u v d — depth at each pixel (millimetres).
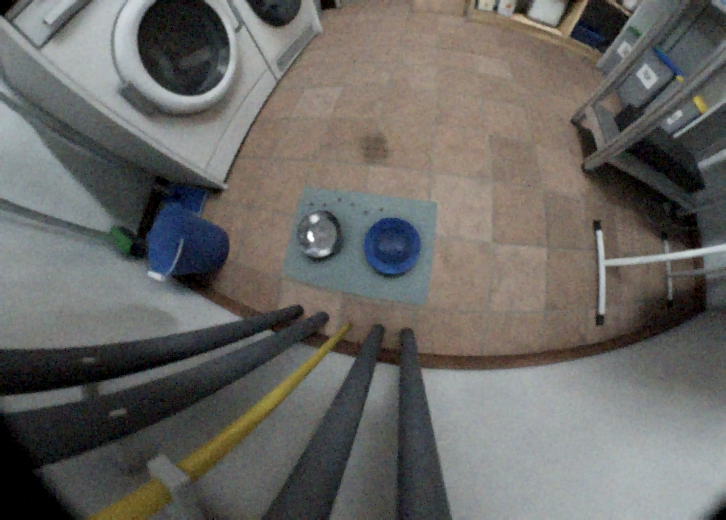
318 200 586
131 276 281
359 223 556
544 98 718
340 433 102
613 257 465
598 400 148
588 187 561
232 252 545
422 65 799
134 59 172
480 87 738
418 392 182
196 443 60
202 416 95
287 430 132
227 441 59
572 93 744
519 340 423
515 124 663
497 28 975
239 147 695
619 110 715
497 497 56
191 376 97
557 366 313
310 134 682
